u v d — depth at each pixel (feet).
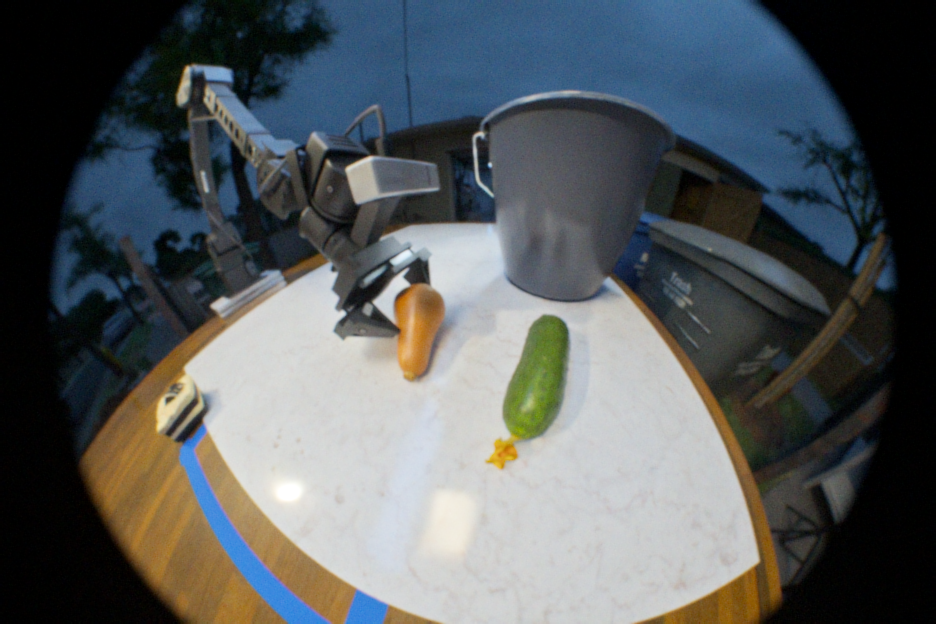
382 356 0.664
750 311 0.610
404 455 0.385
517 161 0.590
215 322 0.870
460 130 10.299
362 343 0.721
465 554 0.209
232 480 0.200
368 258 0.511
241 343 0.680
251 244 3.011
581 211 0.579
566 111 0.369
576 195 0.547
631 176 0.446
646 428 0.379
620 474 0.302
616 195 0.503
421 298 0.638
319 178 0.355
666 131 0.318
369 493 0.297
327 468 0.325
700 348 1.075
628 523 0.204
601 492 0.280
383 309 0.932
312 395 0.499
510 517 0.270
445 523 0.262
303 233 0.488
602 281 0.852
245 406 0.403
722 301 0.846
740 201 2.970
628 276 2.906
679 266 1.332
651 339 0.677
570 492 0.296
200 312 5.174
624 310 0.876
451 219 15.172
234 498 0.165
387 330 0.546
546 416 0.359
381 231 0.537
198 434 0.240
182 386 0.253
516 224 0.784
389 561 0.182
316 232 0.466
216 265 0.854
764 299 0.475
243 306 1.072
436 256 1.624
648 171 0.433
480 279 1.193
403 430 0.440
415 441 0.417
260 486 0.226
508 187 0.704
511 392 0.427
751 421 1.436
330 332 0.779
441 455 0.390
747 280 0.584
